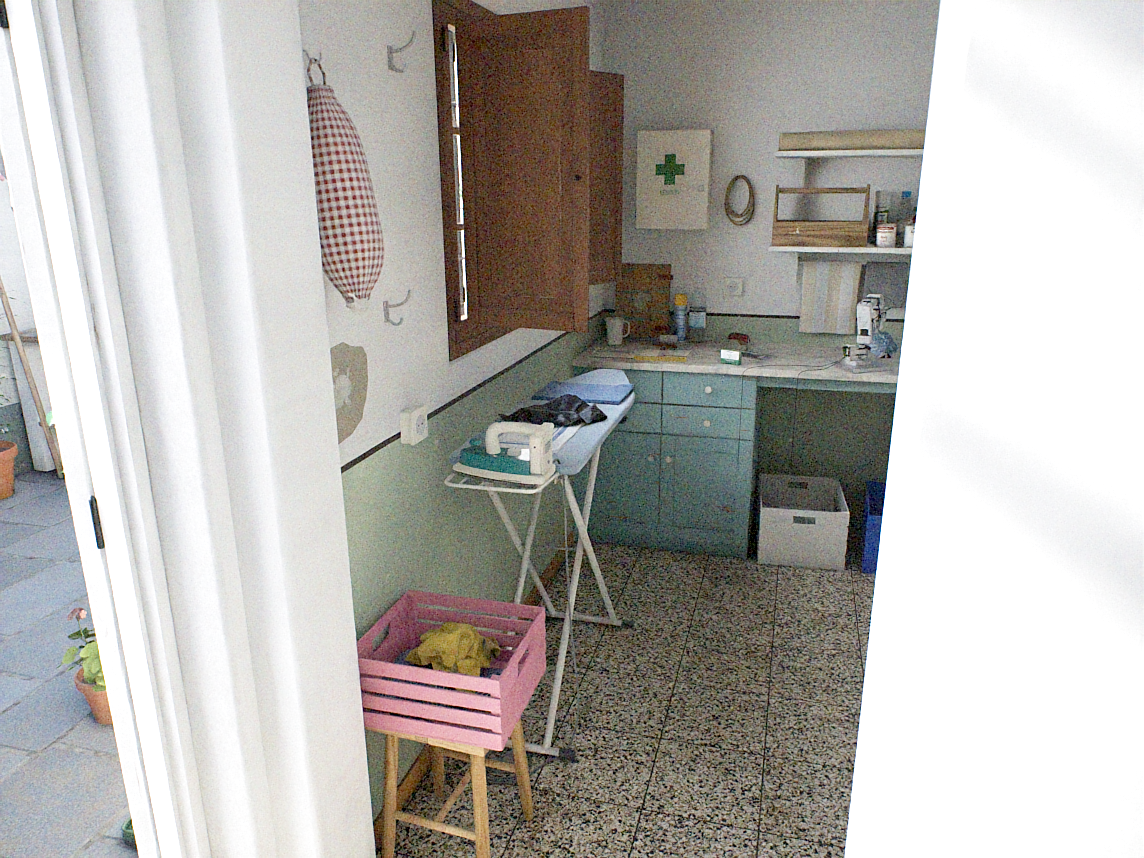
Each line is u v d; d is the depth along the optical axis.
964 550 1.127
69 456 1.394
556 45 2.039
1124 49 0.924
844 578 3.490
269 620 1.491
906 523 1.139
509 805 2.215
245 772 1.547
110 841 2.104
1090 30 0.928
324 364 1.512
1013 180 0.989
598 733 2.505
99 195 1.262
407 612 2.104
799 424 4.008
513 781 2.296
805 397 3.964
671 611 3.224
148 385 1.353
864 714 1.397
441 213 2.192
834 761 2.379
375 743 2.040
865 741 1.357
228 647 1.470
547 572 3.421
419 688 1.782
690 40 3.656
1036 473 1.075
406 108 1.960
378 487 1.961
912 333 1.160
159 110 1.219
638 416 3.588
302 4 1.536
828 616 3.182
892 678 1.207
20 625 3.143
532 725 2.544
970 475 1.097
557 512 3.540
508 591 2.967
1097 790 1.174
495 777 2.311
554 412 2.509
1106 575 1.088
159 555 1.438
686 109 3.740
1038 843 1.221
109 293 1.293
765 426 4.055
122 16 1.179
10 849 2.076
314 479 1.510
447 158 2.204
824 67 3.548
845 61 3.521
